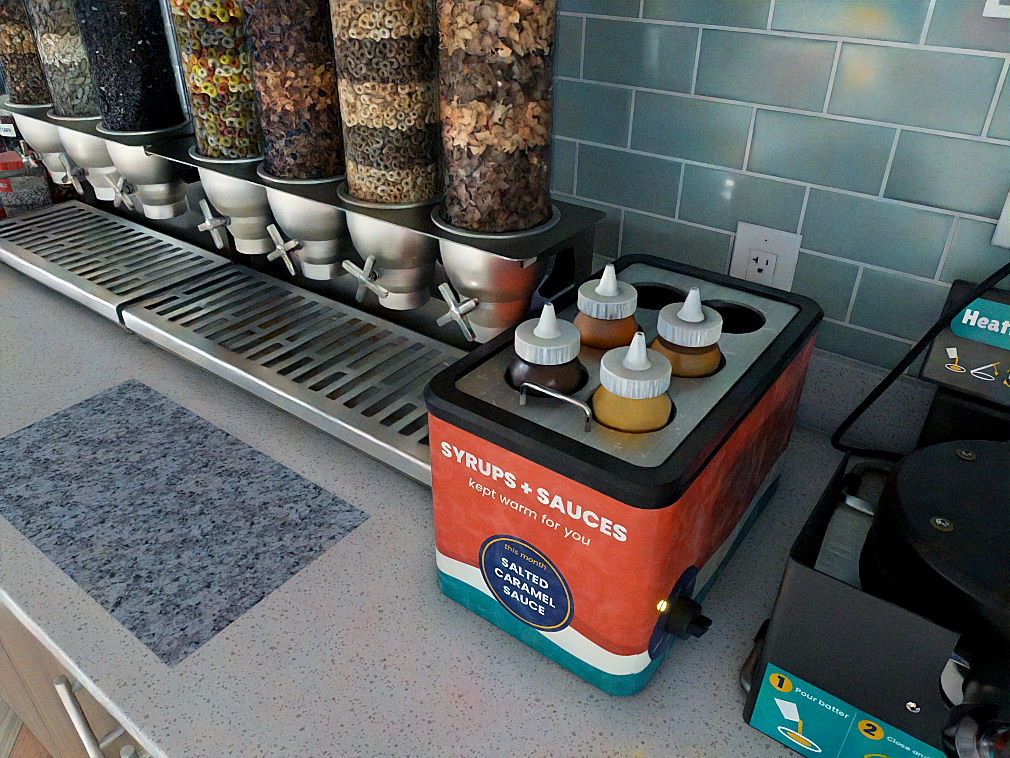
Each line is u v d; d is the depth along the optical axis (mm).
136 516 811
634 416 564
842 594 497
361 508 826
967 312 720
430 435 629
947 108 742
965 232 779
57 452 905
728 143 890
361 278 894
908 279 833
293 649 667
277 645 671
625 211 1013
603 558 557
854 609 496
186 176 1190
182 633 680
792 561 512
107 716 828
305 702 622
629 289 682
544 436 555
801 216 876
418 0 761
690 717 613
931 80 740
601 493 530
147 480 862
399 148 829
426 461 807
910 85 753
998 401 710
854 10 755
